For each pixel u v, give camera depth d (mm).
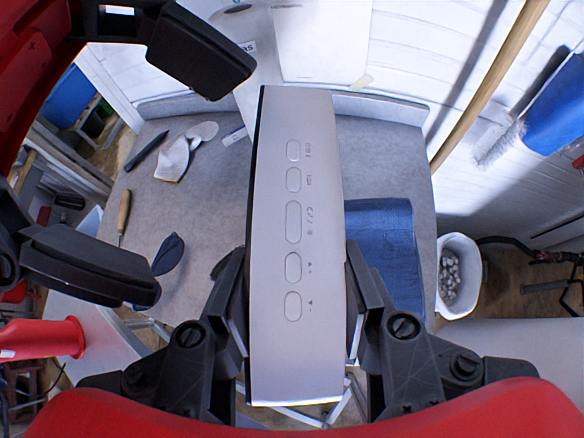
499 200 549
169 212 353
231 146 388
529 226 654
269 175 83
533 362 270
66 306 366
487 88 194
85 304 367
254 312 69
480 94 211
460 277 746
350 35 244
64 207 1234
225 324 55
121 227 340
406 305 263
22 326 185
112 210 371
